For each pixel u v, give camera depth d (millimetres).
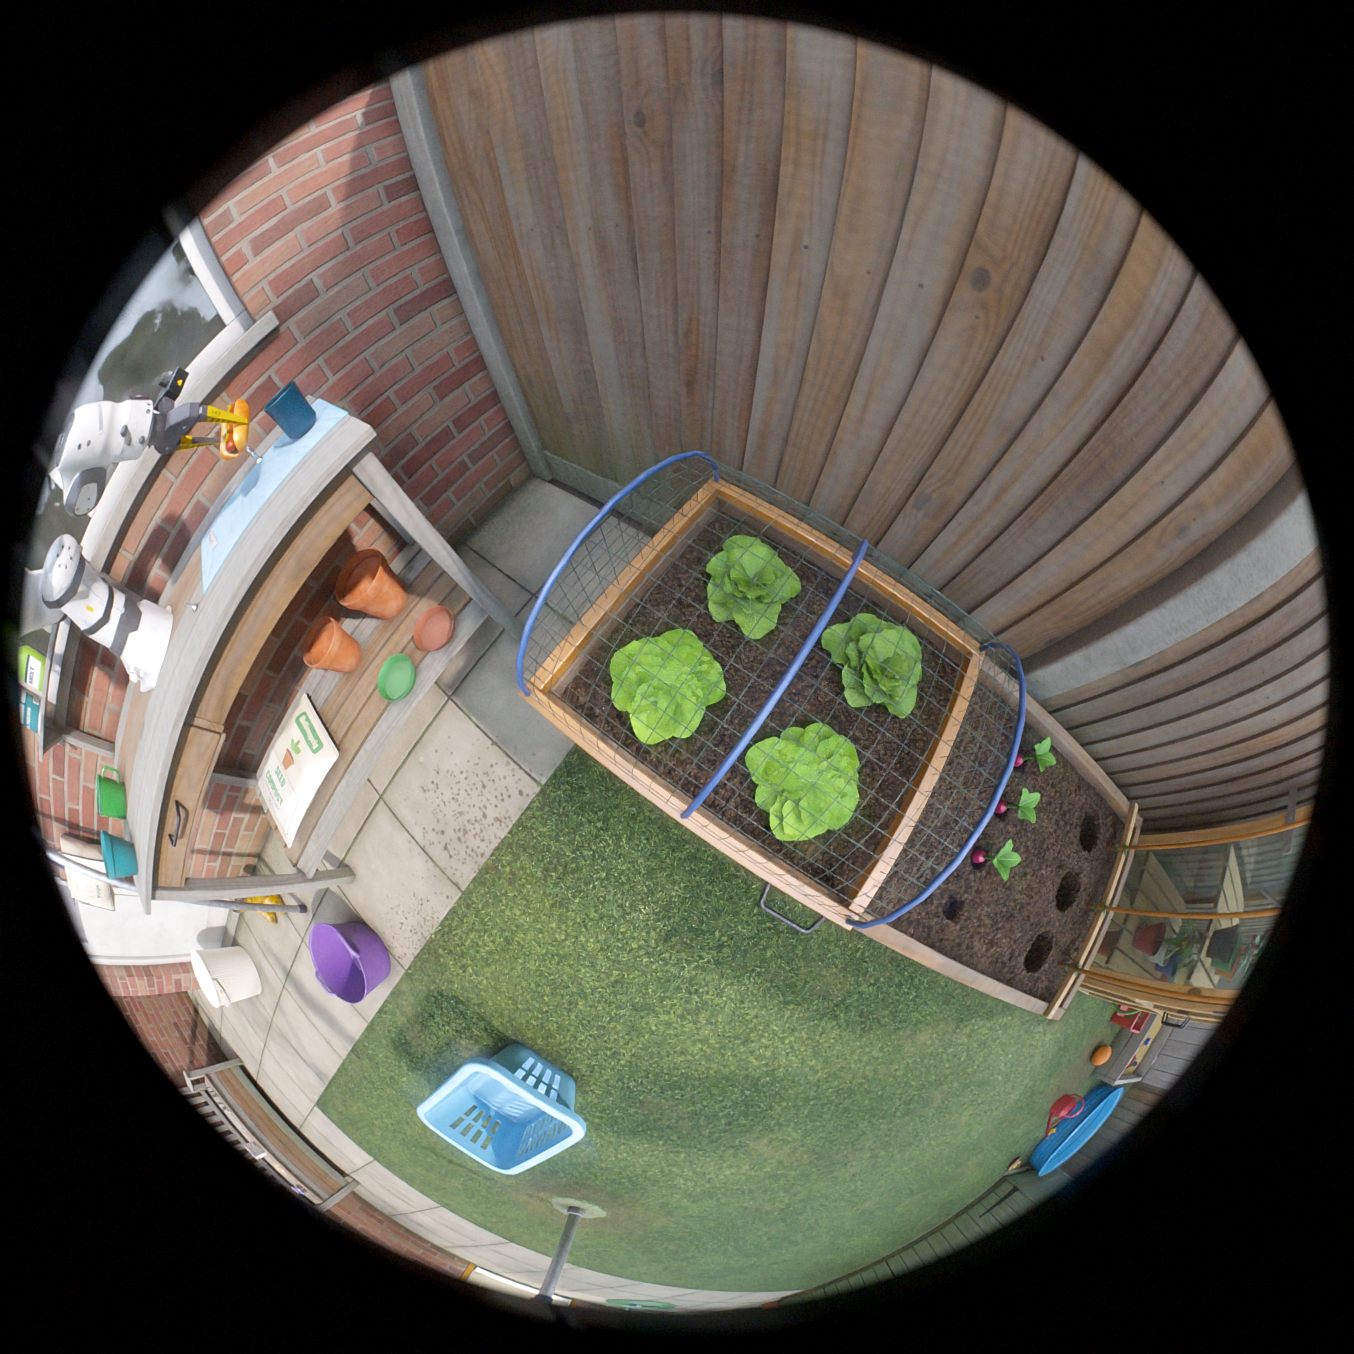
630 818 1018
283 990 705
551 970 867
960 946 511
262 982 690
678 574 788
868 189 183
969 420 396
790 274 368
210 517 409
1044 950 484
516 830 1009
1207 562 170
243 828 828
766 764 642
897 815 575
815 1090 681
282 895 879
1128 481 246
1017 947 488
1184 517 184
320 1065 571
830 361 472
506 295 651
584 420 1003
